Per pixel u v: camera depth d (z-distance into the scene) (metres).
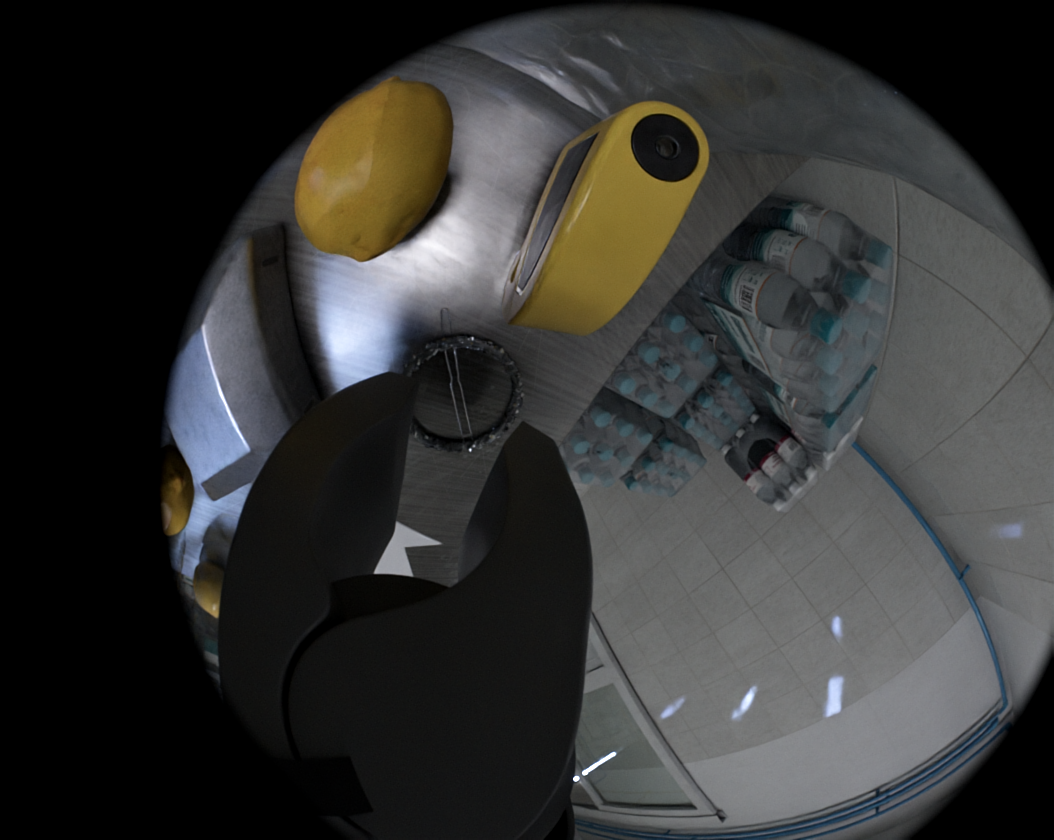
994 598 0.234
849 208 0.160
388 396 0.058
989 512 0.227
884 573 0.649
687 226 0.113
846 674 0.630
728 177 0.093
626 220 0.054
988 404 0.148
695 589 1.125
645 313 0.146
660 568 1.257
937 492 0.449
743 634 0.943
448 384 0.118
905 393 0.367
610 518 1.513
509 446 0.078
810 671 0.727
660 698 1.096
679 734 0.974
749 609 0.956
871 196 0.117
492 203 0.070
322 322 0.059
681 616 1.138
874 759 0.363
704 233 0.119
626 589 1.360
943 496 0.423
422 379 0.108
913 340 0.248
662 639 1.171
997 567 0.217
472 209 0.068
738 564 1.027
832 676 0.663
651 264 0.069
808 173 0.155
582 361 0.151
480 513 0.084
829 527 0.823
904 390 0.364
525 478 0.071
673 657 1.113
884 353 0.348
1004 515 0.172
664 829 0.751
